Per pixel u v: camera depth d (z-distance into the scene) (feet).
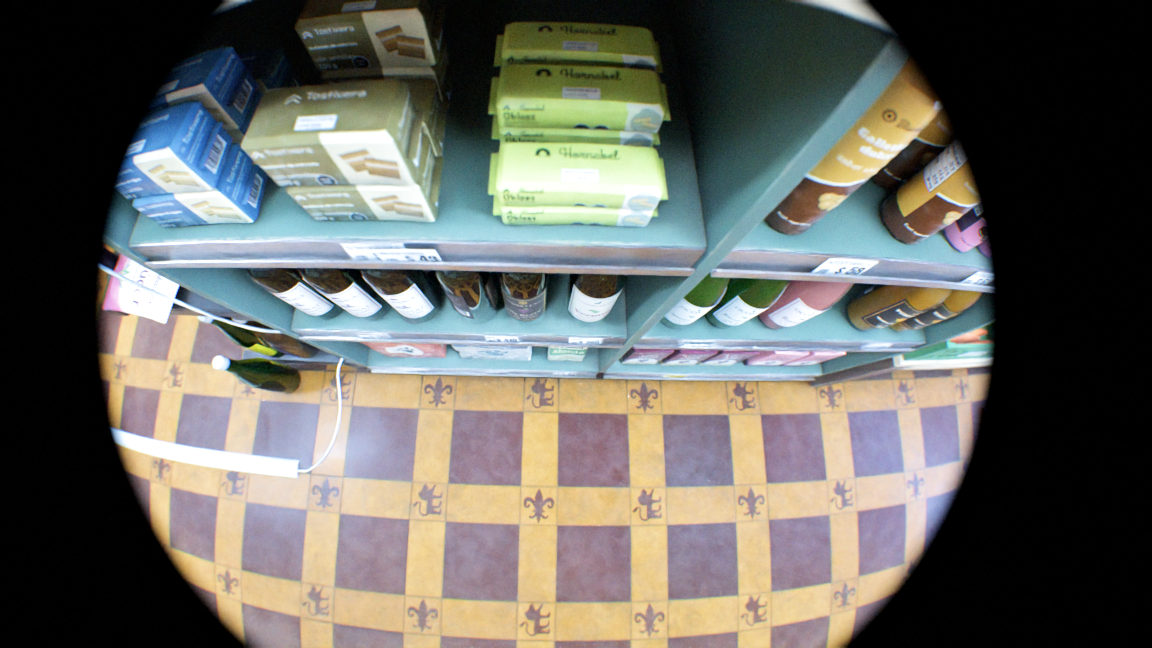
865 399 3.697
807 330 2.306
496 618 3.090
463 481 3.436
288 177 0.956
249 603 3.020
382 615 3.067
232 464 3.381
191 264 1.267
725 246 1.120
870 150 0.806
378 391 3.665
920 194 1.052
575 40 1.048
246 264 1.272
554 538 3.304
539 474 3.466
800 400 3.693
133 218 1.180
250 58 1.179
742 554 3.262
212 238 1.171
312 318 2.281
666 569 3.229
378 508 3.346
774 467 3.498
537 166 1.027
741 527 3.335
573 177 1.017
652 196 1.026
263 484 3.370
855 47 0.540
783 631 3.037
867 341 2.293
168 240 1.169
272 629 2.959
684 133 1.317
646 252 1.207
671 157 1.283
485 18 1.491
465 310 2.020
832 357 3.031
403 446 3.518
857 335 2.300
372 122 0.841
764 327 2.308
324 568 3.169
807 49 0.671
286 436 3.513
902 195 1.131
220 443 3.467
